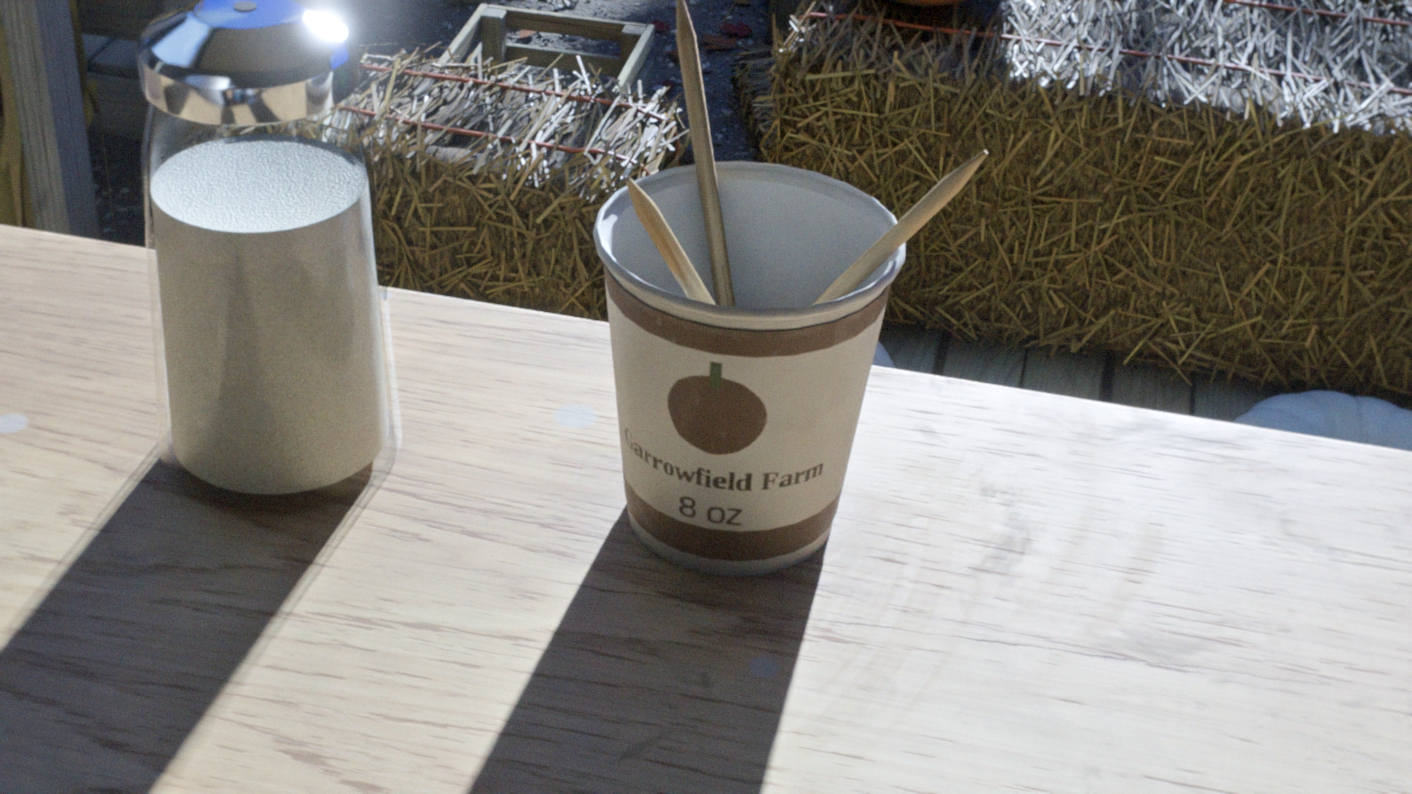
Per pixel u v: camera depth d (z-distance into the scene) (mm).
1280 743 487
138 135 2701
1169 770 477
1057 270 2252
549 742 474
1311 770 480
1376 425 2086
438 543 536
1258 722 493
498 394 597
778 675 498
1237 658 513
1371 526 564
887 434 590
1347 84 2174
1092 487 573
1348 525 564
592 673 496
